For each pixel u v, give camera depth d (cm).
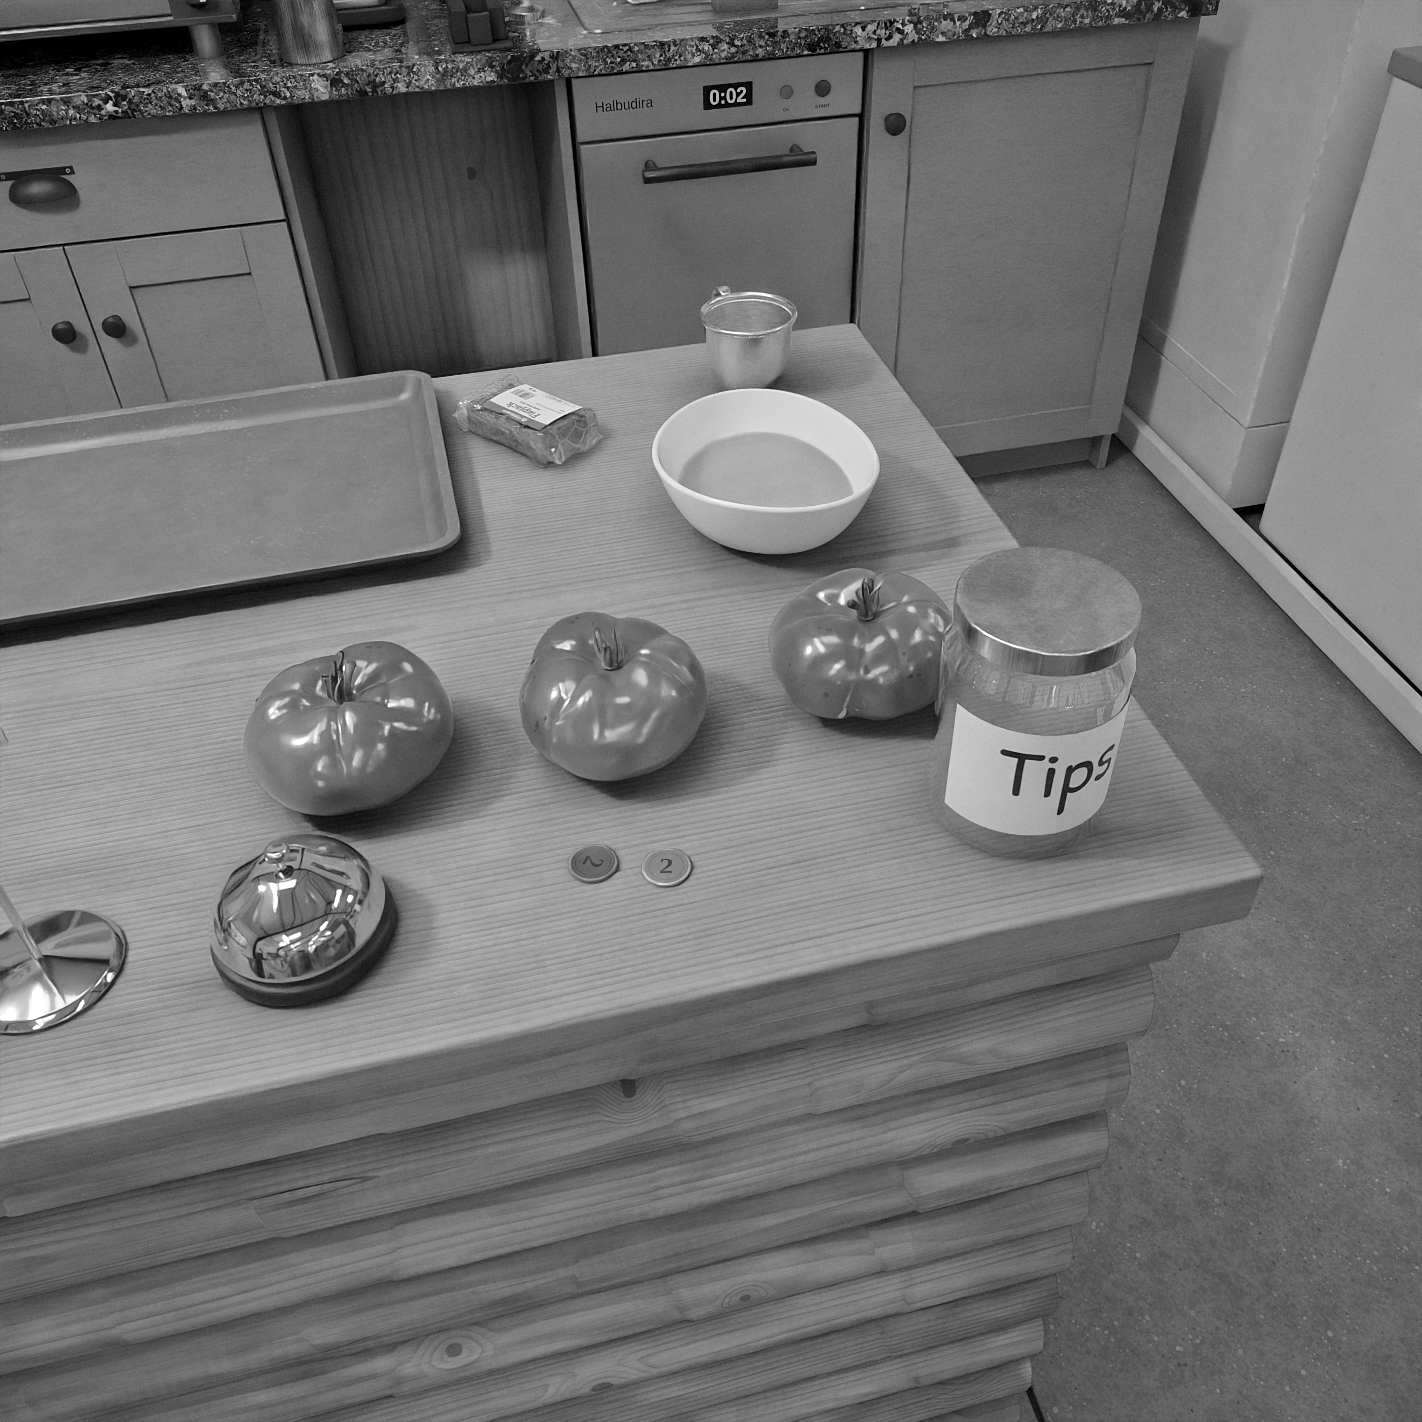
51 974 58.8
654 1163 72.8
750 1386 93.9
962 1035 70.8
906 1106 75.2
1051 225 226.8
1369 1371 132.0
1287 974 169.4
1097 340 244.3
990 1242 87.9
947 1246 86.4
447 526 84.1
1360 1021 163.7
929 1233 85.4
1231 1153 150.5
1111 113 216.2
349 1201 66.2
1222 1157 150.2
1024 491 260.2
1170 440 260.4
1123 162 222.4
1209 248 236.4
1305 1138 151.7
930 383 241.7
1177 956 172.1
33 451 96.1
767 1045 66.5
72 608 78.4
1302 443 221.2
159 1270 68.6
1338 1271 139.8
